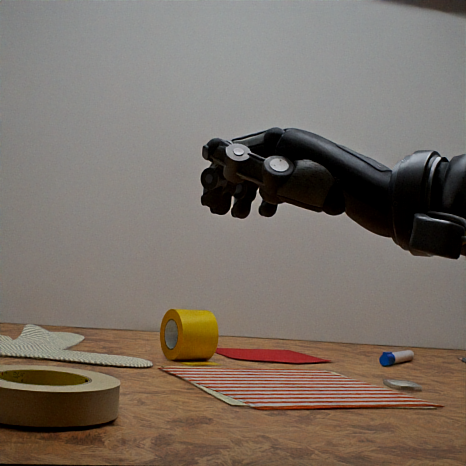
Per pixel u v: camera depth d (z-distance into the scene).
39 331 1.167
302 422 0.779
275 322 1.531
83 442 0.629
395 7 1.595
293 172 0.581
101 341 1.262
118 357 1.068
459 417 0.880
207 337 1.121
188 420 0.742
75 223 1.430
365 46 1.578
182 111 1.480
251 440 0.685
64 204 1.424
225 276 1.504
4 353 1.022
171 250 1.476
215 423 0.740
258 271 1.521
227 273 1.505
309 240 1.548
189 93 1.484
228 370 1.058
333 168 0.579
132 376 0.958
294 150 0.591
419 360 1.388
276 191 0.586
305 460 0.634
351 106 1.570
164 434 0.679
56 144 1.420
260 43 1.520
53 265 1.420
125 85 1.452
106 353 1.133
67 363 1.013
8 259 1.399
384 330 1.592
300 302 1.544
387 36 1.590
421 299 1.613
